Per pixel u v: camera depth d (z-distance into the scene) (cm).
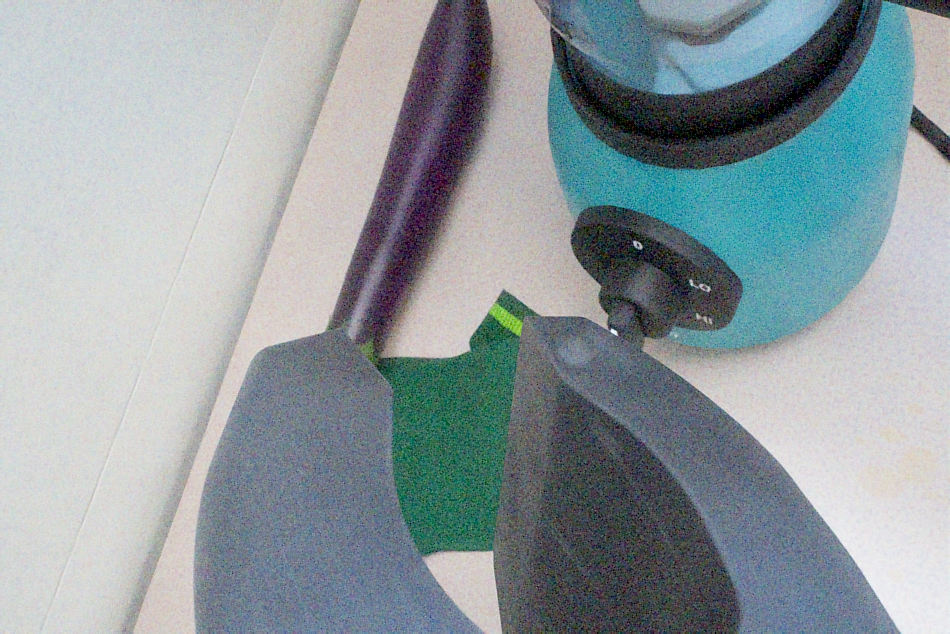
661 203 26.3
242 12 44.7
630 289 28.3
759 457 10.0
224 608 7.5
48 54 34.8
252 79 46.5
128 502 43.8
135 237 40.9
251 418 10.4
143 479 44.5
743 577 8.3
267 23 46.6
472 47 40.8
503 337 39.2
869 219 27.9
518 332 38.9
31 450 37.7
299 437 9.9
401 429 40.0
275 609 7.5
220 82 44.2
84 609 42.4
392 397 10.8
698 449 10.1
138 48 38.9
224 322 48.0
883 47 24.4
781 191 24.9
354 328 38.6
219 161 45.2
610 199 27.8
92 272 39.0
